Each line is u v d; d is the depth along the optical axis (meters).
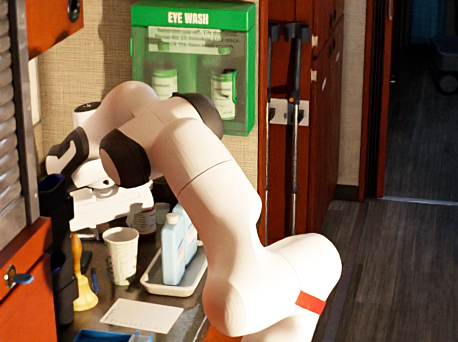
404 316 3.841
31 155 1.521
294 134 3.766
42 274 1.554
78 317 2.020
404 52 7.588
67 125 2.584
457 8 7.375
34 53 1.742
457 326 3.761
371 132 4.867
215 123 1.652
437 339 3.673
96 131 1.790
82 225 2.163
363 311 3.881
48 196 1.852
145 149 1.588
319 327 3.767
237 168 1.538
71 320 1.995
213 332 2.180
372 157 4.879
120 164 1.593
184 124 1.544
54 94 2.561
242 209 1.492
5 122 1.453
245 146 2.492
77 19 1.922
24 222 1.530
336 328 3.756
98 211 2.164
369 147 4.849
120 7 2.435
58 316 1.948
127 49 2.471
